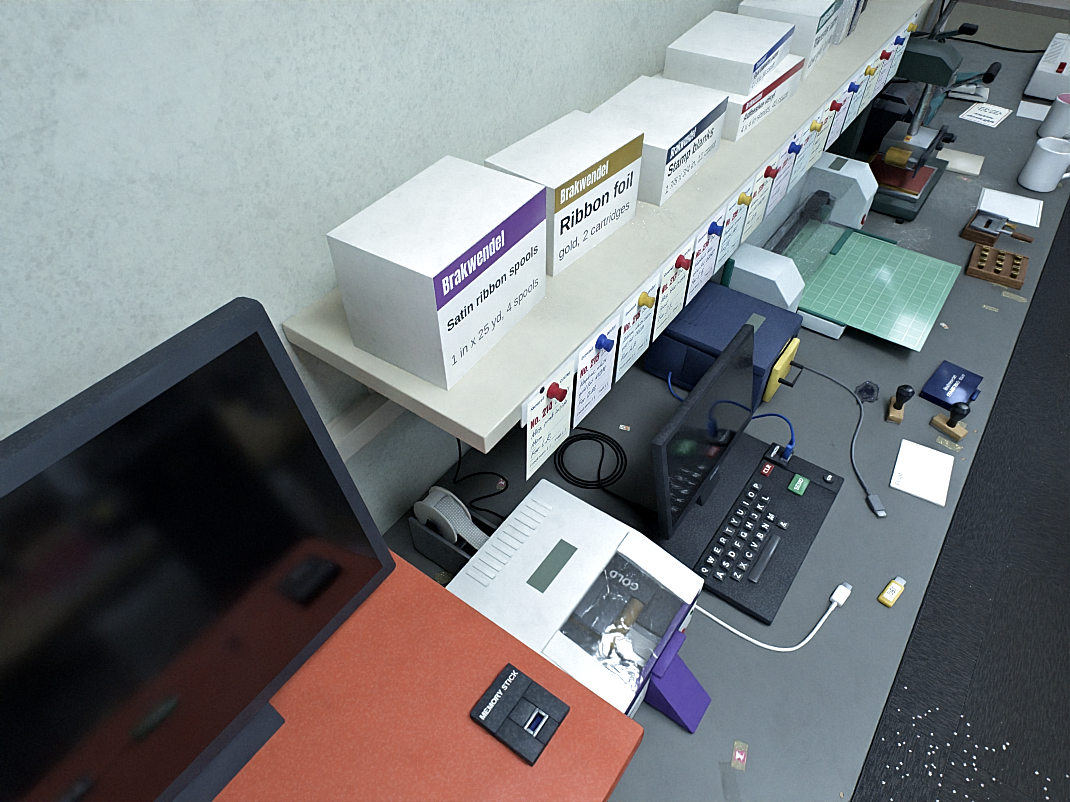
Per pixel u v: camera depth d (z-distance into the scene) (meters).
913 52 1.422
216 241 0.578
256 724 0.527
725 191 0.836
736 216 0.887
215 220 0.569
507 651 0.580
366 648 0.583
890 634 0.885
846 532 0.991
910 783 1.578
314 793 0.507
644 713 0.819
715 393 0.907
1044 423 2.335
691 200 0.822
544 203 0.619
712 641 0.880
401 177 0.725
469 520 0.901
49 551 0.379
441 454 1.043
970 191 1.645
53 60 0.432
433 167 0.636
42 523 0.373
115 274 0.520
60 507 0.378
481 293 0.587
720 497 1.016
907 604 0.914
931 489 1.038
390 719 0.543
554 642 0.747
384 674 0.567
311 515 0.513
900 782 1.580
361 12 0.600
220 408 0.438
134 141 0.491
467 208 0.586
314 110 0.603
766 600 0.899
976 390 1.166
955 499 1.030
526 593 0.787
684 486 0.906
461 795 0.505
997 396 1.177
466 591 0.789
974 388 1.168
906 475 1.056
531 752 0.516
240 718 0.504
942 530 0.992
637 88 0.878
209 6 0.495
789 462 1.058
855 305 1.291
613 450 1.100
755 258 1.221
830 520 1.005
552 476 1.065
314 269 0.680
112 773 0.436
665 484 0.854
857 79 1.122
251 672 0.502
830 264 1.382
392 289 0.555
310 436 0.497
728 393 0.947
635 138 0.718
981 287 1.386
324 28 0.577
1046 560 1.973
